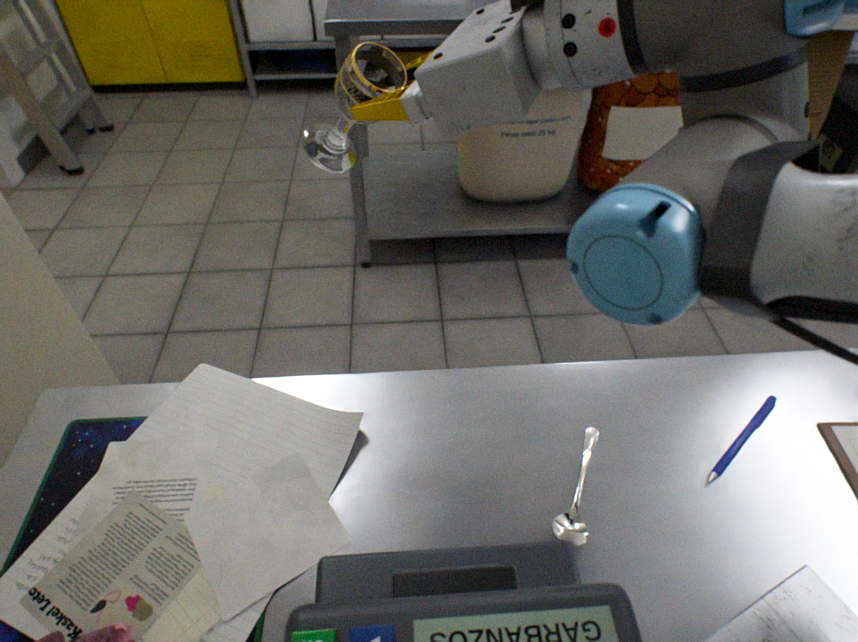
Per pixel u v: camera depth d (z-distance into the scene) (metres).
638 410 0.588
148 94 3.093
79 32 2.832
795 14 0.261
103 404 0.588
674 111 1.887
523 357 1.762
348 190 2.424
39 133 2.381
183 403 0.588
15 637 0.430
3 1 2.139
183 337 1.811
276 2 2.747
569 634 0.303
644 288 0.242
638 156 1.986
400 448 0.554
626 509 0.511
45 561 0.471
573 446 0.557
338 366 1.731
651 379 0.618
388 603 0.316
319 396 0.598
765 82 0.280
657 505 0.514
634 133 1.924
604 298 0.260
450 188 2.151
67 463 0.537
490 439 0.562
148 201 2.356
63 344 0.852
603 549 0.485
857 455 0.546
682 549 0.485
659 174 0.247
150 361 1.739
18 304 0.757
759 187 0.216
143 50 2.916
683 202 0.231
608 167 2.021
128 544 0.480
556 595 0.318
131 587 0.456
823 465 0.543
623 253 0.239
